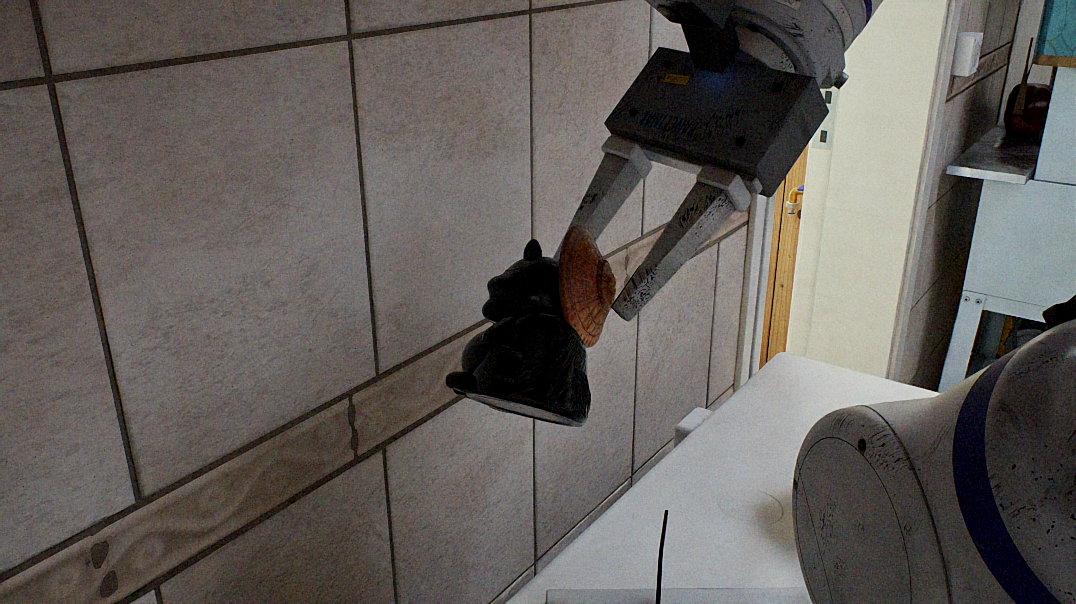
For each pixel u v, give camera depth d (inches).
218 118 21.72
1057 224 84.32
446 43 27.50
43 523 20.44
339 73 24.41
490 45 29.17
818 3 22.75
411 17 26.08
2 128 17.85
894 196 81.22
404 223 27.80
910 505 17.99
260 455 25.27
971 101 90.36
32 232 18.78
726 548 33.38
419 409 30.56
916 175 79.53
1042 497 15.29
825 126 83.44
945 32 75.51
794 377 45.59
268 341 24.52
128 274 20.74
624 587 31.49
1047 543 15.14
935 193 86.63
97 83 19.17
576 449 40.06
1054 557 15.08
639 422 44.68
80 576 21.58
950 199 92.96
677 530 34.37
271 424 25.28
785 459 38.78
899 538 18.28
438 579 33.64
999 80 99.69
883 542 18.89
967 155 88.54
